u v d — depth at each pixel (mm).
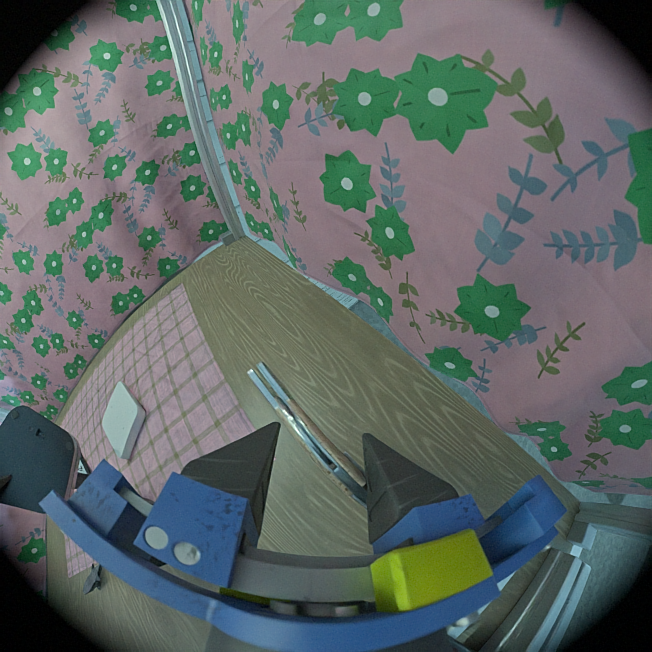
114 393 222
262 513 57
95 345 308
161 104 145
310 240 277
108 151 130
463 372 202
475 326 150
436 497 50
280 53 70
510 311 117
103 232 227
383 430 201
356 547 124
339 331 282
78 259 195
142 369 274
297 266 356
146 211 295
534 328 109
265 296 339
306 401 230
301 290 337
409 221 152
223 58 93
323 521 147
